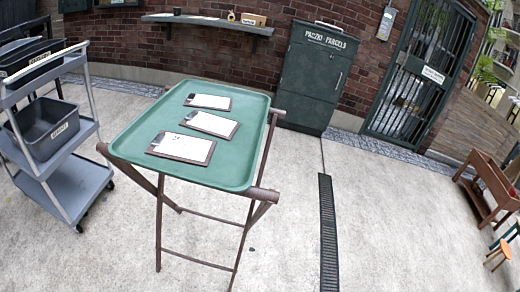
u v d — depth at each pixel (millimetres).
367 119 2246
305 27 1510
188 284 871
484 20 1127
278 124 2121
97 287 710
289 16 1759
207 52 2097
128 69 2309
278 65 2081
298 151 1882
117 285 758
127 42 2103
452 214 1546
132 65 2287
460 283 927
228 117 584
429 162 2272
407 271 1053
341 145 2110
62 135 706
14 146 620
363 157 2018
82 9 1720
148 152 412
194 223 1150
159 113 540
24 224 750
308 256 1107
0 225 639
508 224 1497
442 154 2342
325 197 1493
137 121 471
